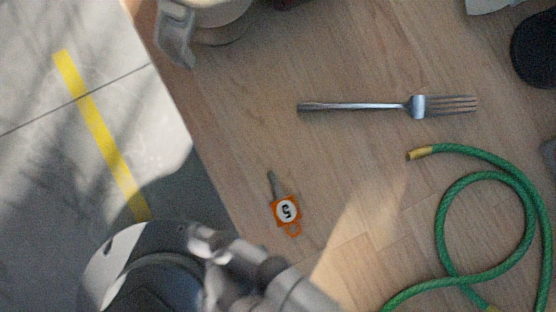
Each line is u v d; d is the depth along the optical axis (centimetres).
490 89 40.9
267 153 39.2
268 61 39.2
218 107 38.9
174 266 111.1
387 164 40.1
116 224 123.6
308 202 39.5
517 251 40.4
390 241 40.1
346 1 39.9
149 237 119.7
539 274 41.3
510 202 41.1
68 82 122.7
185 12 27.2
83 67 123.1
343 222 39.7
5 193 121.2
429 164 40.4
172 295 110.9
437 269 40.4
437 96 39.7
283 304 17.6
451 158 40.6
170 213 124.8
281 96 39.3
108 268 118.8
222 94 38.9
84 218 122.9
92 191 123.1
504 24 41.1
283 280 18.5
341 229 39.7
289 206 38.9
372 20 40.0
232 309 18.2
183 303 111.1
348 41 39.9
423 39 40.4
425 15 40.5
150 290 110.5
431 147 39.4
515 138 41.1
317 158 39.6
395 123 40.2
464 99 40.7
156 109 124.6
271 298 18.2
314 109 38.7
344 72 39.8
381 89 40.1
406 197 40.2
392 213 40.1
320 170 39.6
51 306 122.1
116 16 123.9
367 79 40.0
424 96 40.1
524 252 40.2
